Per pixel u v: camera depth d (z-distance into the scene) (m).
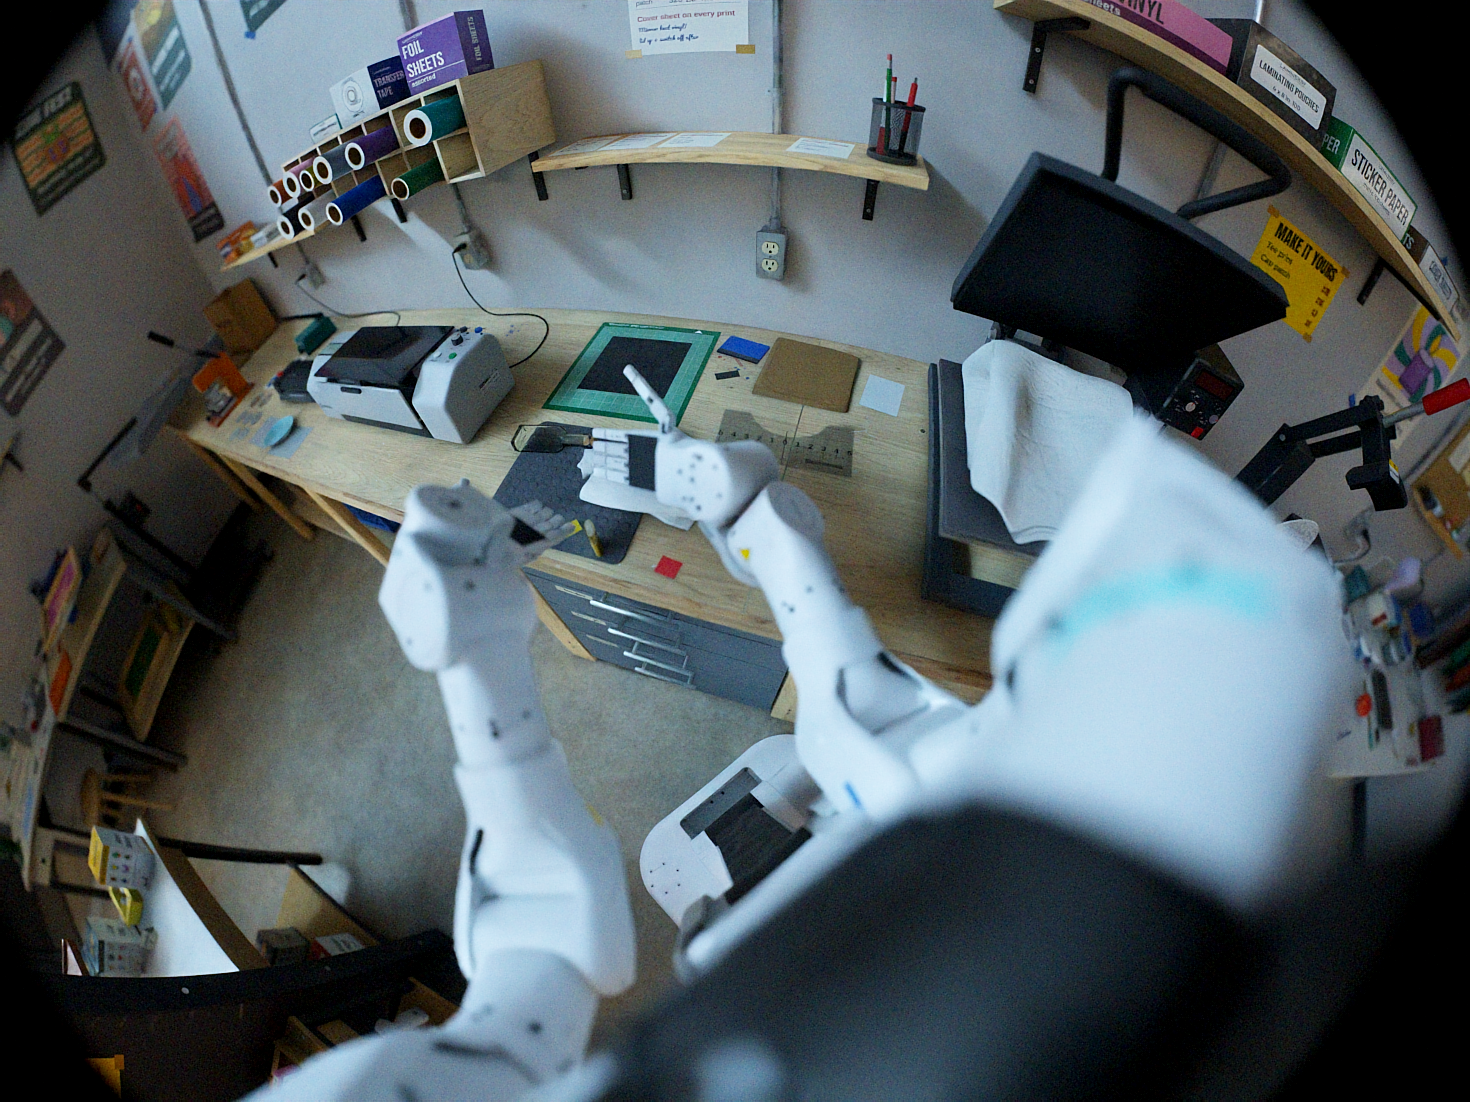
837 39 0.460
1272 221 0.293
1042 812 0.059
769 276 0.870
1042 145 0.477
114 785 0.978
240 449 0.998
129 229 0.734
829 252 0.824
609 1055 0.061
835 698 0.370
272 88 0.544
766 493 0.473
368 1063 0.074
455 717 0.314
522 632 0.365
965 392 0.667
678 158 0.577
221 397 1.112
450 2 0.443
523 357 1.033
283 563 1.776
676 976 0.963
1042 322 0.581
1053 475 0.563
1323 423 0.308
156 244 0.921
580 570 0.716
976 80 0.436
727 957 0.087
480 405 0.875
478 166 0.648
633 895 1.102
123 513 1.098
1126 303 0.416
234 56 0.400
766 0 0.426
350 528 1.248
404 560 0.321
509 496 0.801
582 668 1.485
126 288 0.859
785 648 0.439
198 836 1.024
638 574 0.708
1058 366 0.591
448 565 0.339
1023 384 0.592
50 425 0.652
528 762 0.309
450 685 0.317
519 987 0.198
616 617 0.992
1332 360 0.357
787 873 0.267
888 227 0.734
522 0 0.456
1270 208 0.279
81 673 0.700
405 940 0.845
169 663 1.190
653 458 0.588
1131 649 0.075
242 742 1.293
